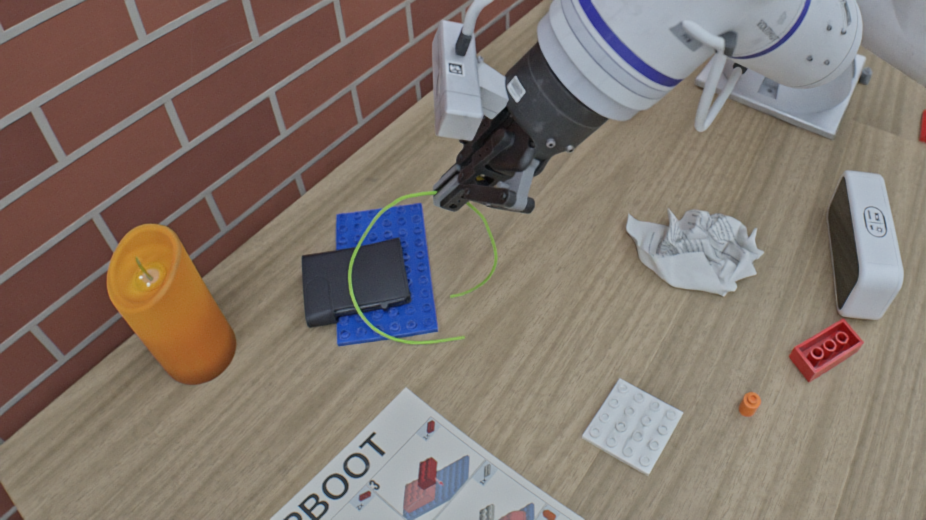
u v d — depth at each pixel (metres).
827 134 0.799
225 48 0.580
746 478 0.444
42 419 0.412
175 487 0.395
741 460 0.458
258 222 0.678
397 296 0.556
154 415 0.444
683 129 0.812
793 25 0.412
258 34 0.613
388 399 0.493
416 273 0.602
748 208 0.700
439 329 0.557
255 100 0.631
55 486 0.365
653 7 0.372
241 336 0.526
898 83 0.906
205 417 0.453
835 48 0.464
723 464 0.455
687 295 0.602
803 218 0.688
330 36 0.706
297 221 0.651
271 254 0.611
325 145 0.748
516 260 0.631
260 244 0.620
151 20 0.499
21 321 0.427
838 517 0.410
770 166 0.758
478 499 0.425
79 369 0.488
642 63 0.385
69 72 0.440
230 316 0.542
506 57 0.928
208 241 0.616
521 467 0.451
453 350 0.540
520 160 0.436
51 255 0.450
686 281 0.605
